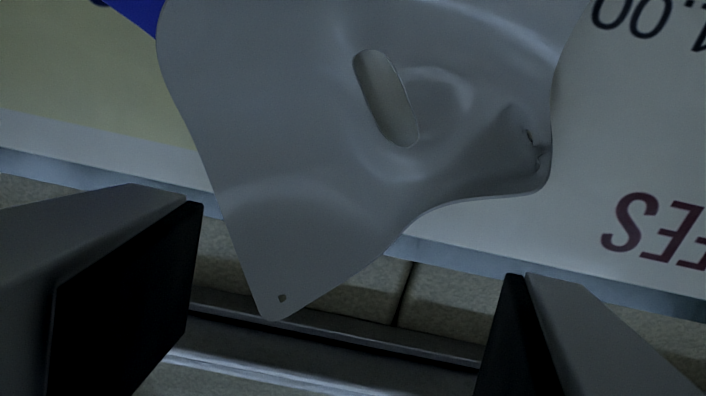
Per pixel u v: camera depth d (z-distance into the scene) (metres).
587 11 0.304
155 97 0.349
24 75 0.347
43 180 0.388
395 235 0.349
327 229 0.357
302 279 0.359
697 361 0.437
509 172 0.349
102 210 0.075
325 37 0.312
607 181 0.358
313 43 0.315
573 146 0.347
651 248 0.383
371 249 0.355
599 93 0.328
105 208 0.076
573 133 0.343
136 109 0.354
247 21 0.293
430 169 0.337
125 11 0.309
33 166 0.382
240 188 0.351
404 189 0.344
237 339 0.425
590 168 0.354
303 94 0.333
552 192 0.365
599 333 0.071
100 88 0.348
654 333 0.425
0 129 0.369
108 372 0.069
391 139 0.353
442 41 0.315
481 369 0.091
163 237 0.076
